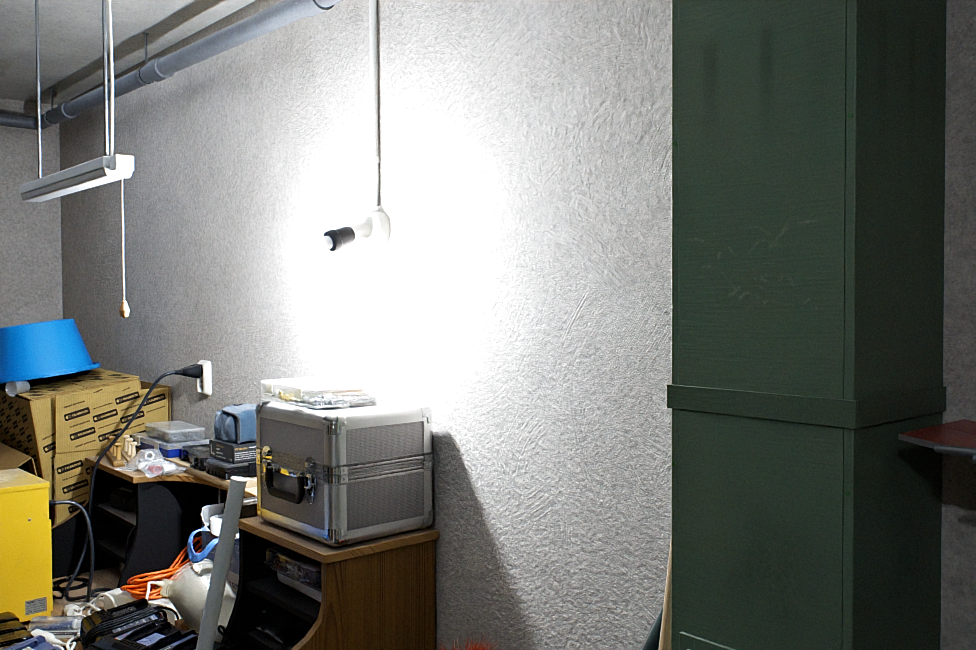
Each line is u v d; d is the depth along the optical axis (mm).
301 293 2281
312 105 2221
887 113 1002
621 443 1499
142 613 2105
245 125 2492
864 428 981
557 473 1613
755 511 1058
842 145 969
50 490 2696
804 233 1004
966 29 1080
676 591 1147
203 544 2324
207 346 2709
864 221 973
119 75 3215
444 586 1866
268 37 2382
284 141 2330
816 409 994
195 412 2785
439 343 1861
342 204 2128
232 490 1372
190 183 2776
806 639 1013
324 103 2178
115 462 2554
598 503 1540
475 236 1768
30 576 2265
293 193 2300
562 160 1587
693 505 1125
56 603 2425
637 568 1479
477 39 1751
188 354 2815
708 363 1103
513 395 1695
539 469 1647
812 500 1004
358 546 1734
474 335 1777
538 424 1646
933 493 1096
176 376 2890
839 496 980
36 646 1928
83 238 3551
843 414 970
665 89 1416
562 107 1584
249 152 2477
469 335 1788
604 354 1523
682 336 1132
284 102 2325
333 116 2149
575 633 1588
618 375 1501
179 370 2662
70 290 3689
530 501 1667
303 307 2275
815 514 1001
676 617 1148
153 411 2862
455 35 1801
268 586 1930
